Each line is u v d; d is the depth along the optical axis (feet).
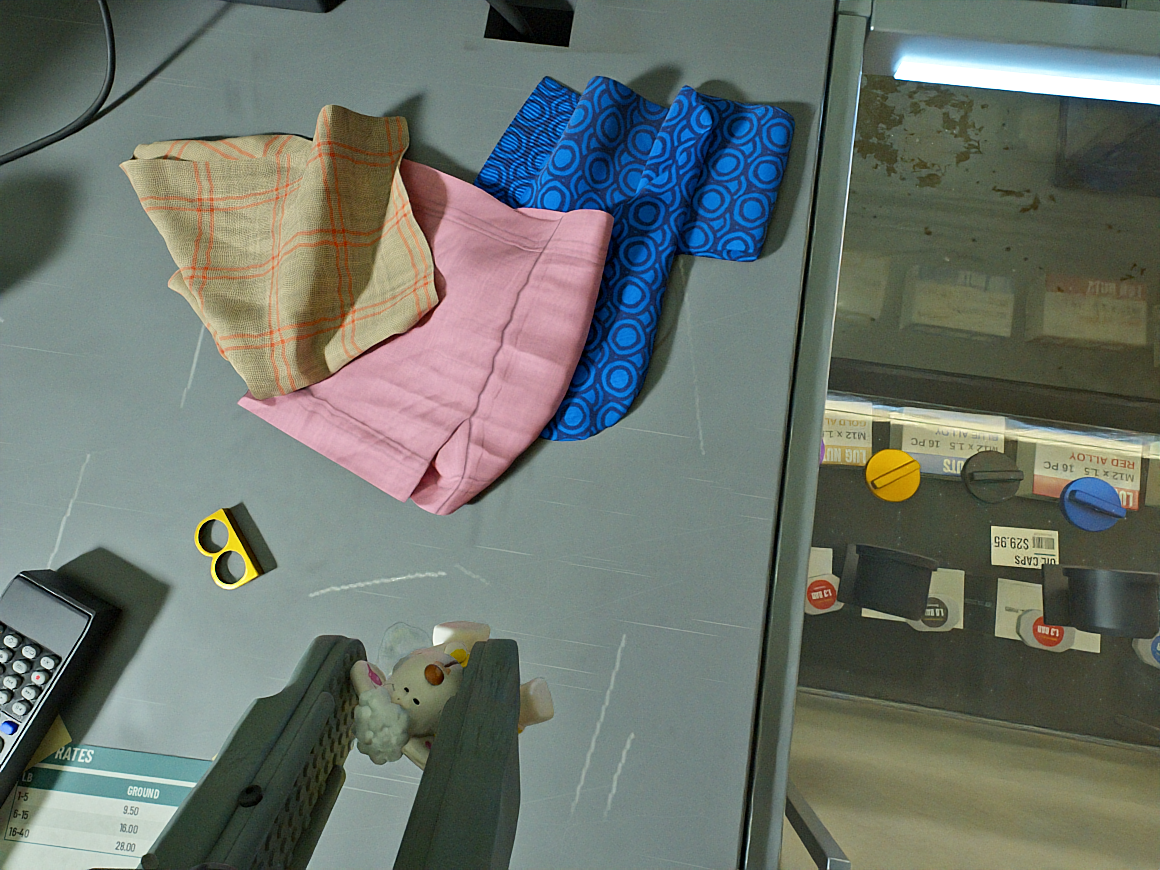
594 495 1.137
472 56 1.269
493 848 0.387
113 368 1.205
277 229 1.184
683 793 1.062
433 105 1.257
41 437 1.191
